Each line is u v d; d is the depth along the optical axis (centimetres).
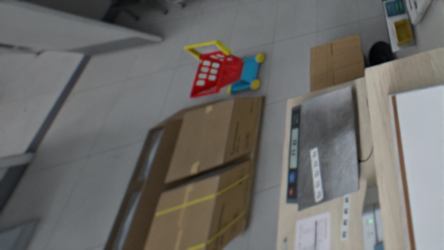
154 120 149.5
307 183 55.6
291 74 164.9
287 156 65.9
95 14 182.3
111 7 193.9
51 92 161.2
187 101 155.8
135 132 145.8
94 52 172.0
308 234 56.6
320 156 58.7
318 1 201.1
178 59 173.2
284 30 185.4
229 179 110.1
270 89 159.2
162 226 95.2
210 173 118.5
